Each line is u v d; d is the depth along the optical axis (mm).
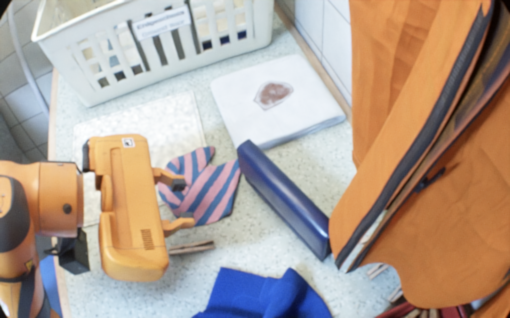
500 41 131
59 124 788
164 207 653
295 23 895
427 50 207
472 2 137
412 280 388
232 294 557
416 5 249
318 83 748
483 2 121
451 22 169
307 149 693
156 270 404
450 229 287
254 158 568
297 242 599
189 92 791
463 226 267
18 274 295
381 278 553
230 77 775
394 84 336
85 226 641
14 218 296
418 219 326
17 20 887
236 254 597
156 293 570
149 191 464
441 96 175
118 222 422
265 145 692
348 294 545
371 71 357
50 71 1108
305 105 721
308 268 574
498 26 132
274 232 612
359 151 479
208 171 659
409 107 231
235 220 629
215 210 639
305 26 837
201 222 628
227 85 763
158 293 570
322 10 712
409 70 308
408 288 404
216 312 523
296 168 674
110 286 580
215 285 566
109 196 423
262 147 693
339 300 542
